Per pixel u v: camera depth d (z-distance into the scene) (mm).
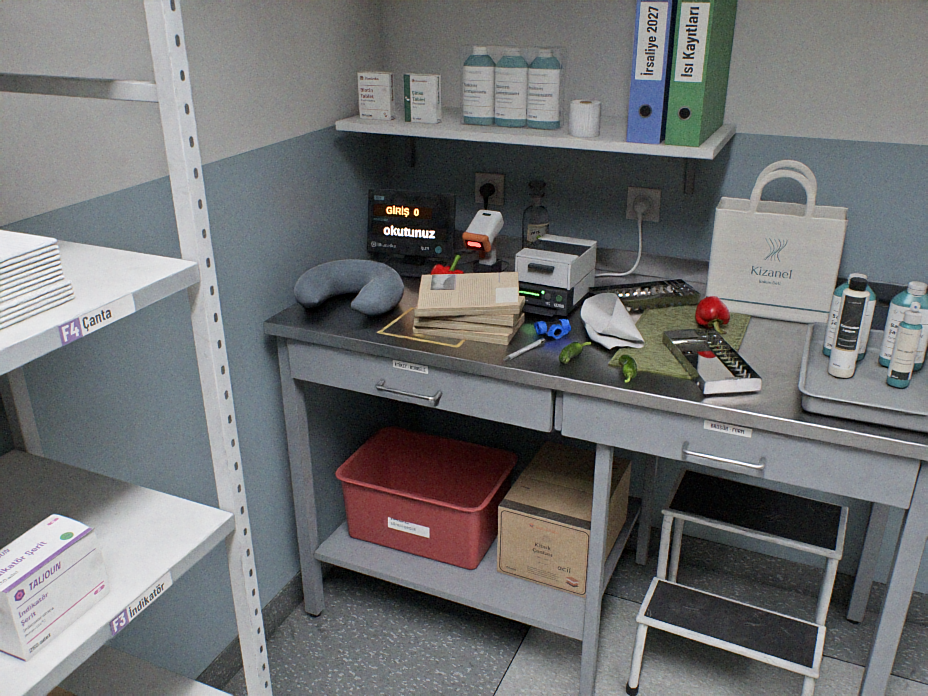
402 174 2396
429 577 2119
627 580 2433
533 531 2035
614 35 2014
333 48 2065
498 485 2133
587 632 1928
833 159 1918
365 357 1858
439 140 2308
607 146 1804
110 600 1054
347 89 2152
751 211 1838
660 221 2138
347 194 2233
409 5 2197
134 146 1542
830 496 2231
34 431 1389
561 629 1957
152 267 1043
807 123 1913
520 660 2158
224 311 1852
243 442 1996
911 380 1624
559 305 1921
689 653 2175
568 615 1992
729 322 1886
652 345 1777
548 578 2071
